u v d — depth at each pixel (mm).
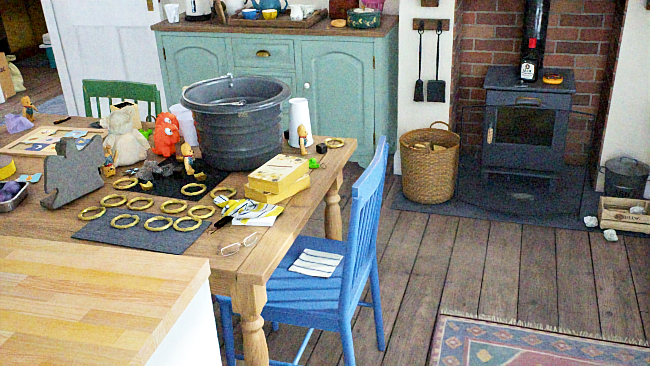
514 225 3089
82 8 4084
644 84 3051
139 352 1009
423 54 3327
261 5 3602
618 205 3087
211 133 1962
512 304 2527
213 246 1626
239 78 2183
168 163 2122
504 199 3138
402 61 3380
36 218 1809
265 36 3447
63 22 4173
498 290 2616
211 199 1869
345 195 3462
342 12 3506
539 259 2810
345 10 3493
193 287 1190
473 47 3560
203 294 1237
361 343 2356
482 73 3610
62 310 1114
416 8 3230
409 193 3344
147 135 2344
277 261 1582
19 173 2106
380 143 1876
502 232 3034
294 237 1691
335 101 3494
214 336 1308
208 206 1806
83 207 1859
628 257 2794
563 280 2660
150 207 1840
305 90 3519
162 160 2152
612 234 2899
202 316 1240
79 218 1798
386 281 2710
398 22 3642
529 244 2926
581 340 2309
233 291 1602
